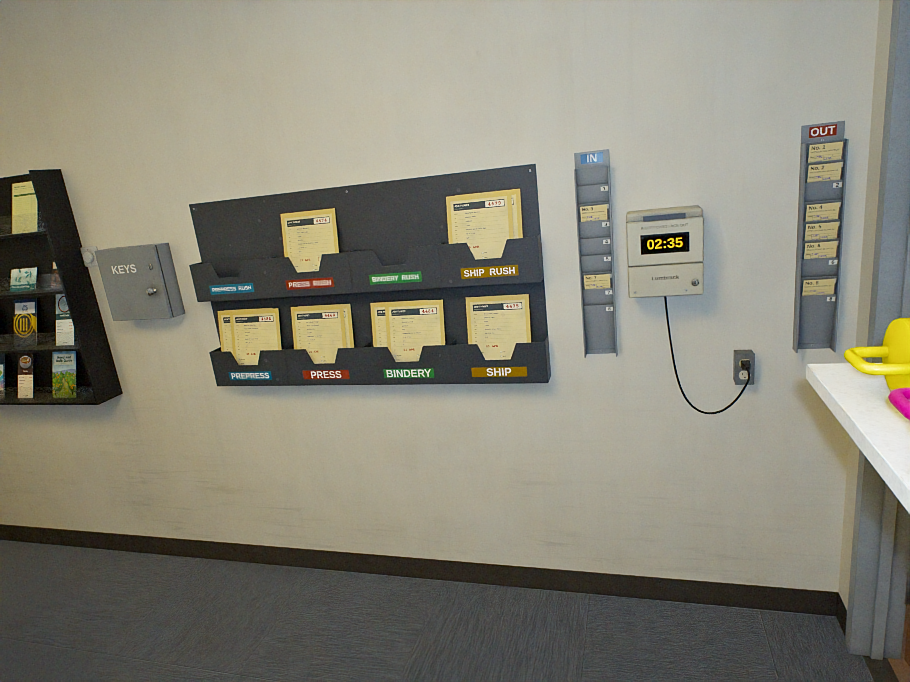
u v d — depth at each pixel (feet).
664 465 7.090
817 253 5.902
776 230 6.056
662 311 6.589
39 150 8.249
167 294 8.072
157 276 7.951
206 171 7.635
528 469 7.598
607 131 6.221
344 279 7.250
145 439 9.260
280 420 8.446
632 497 7.319
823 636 6.778
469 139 6.626
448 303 7.235
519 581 8.110
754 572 7.166
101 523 10.090
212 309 8.204
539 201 6.612
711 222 6.199
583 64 6.103
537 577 8.013
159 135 7.671
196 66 7.262
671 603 7.535
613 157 6.277
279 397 8.336
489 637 7.328
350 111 6.902
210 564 9.469
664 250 5.994
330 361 7.756
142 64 7.451
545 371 6.886
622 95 6.087
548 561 7.906
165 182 7.846
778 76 5.678
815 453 6.577
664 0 5.753
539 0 6.046
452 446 7.804
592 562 7.730
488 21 6.230
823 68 5.565
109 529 10.078
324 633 7.712
